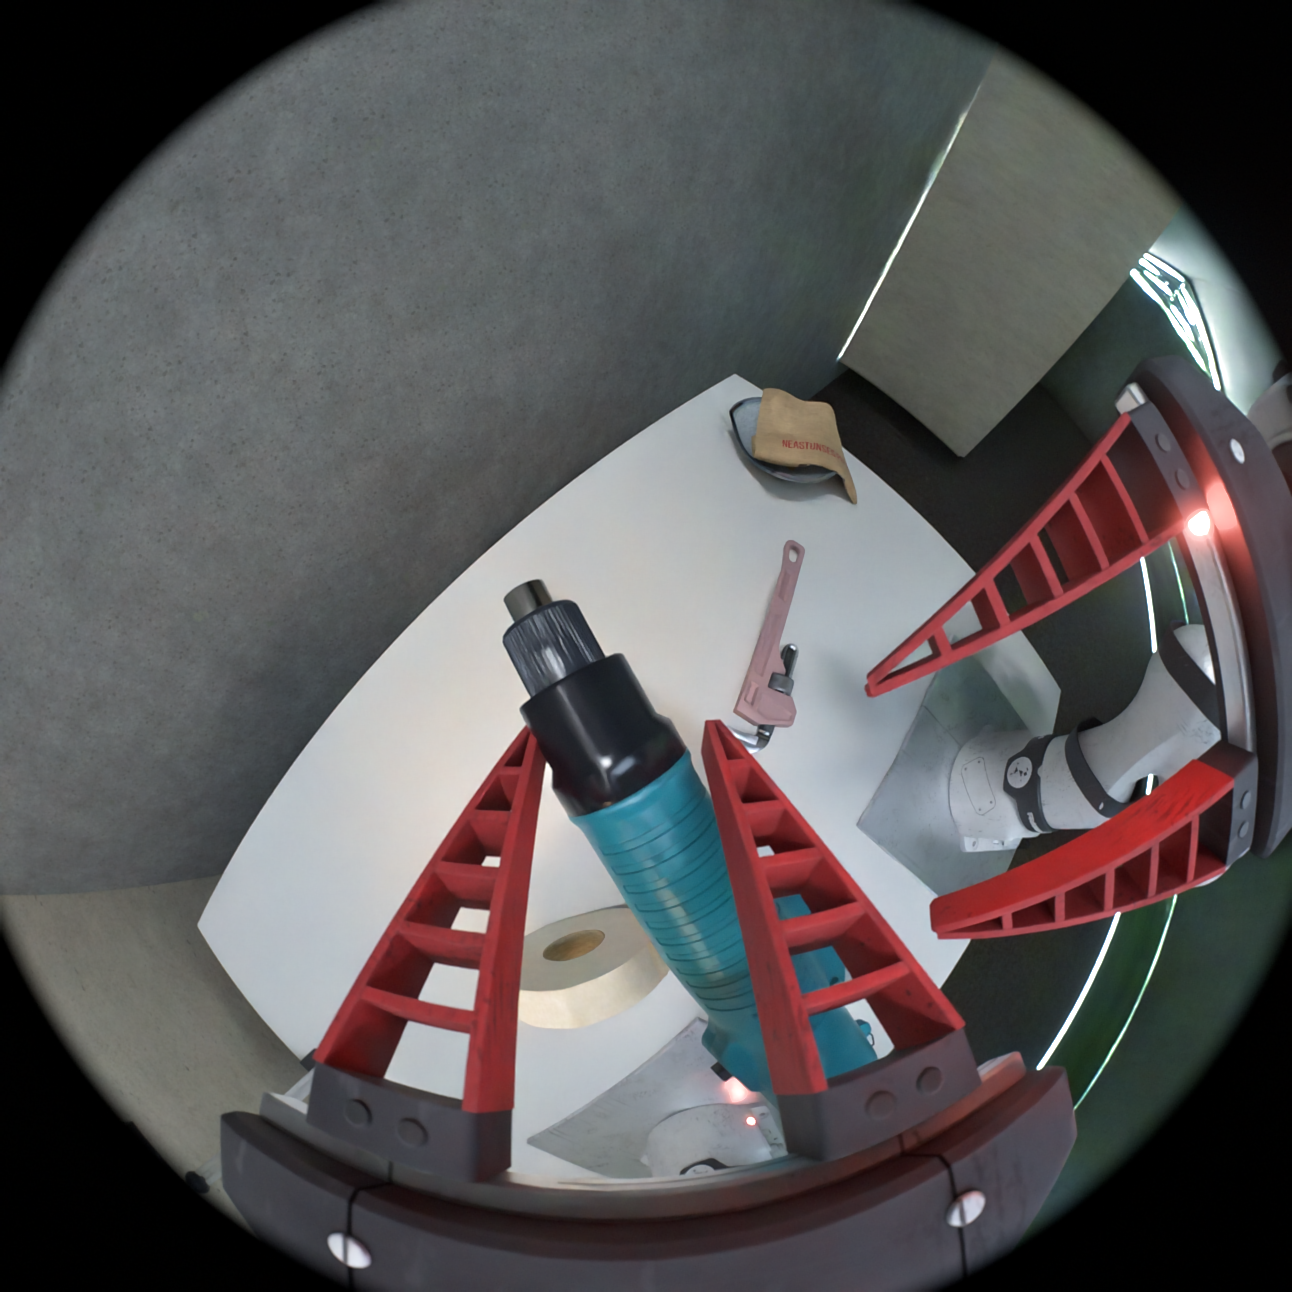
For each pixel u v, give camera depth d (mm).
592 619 432
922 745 420
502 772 86
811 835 70
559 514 466
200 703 278
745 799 93
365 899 314
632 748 89
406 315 241
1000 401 1075
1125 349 1438
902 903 369
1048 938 1026
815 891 67
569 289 356
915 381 1339
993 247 553
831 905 62
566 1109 256
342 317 192
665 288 463
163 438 116
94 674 118
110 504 92
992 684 459
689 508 487
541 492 674
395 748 369
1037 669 493
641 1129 246
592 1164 213
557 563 447
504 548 446
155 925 175
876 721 432
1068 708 1420
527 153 156
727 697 422
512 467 558
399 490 407
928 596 496
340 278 160
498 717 392
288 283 126
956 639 471
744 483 509
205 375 120
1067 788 236
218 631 271
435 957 54
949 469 1766
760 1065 82
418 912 54
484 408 423
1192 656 100
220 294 84
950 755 420
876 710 436
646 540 466
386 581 495
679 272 448
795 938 54
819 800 400
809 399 1743
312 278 140
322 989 262
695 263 448
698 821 91
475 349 339
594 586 443
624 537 465
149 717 203
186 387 111
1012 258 530
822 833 389
